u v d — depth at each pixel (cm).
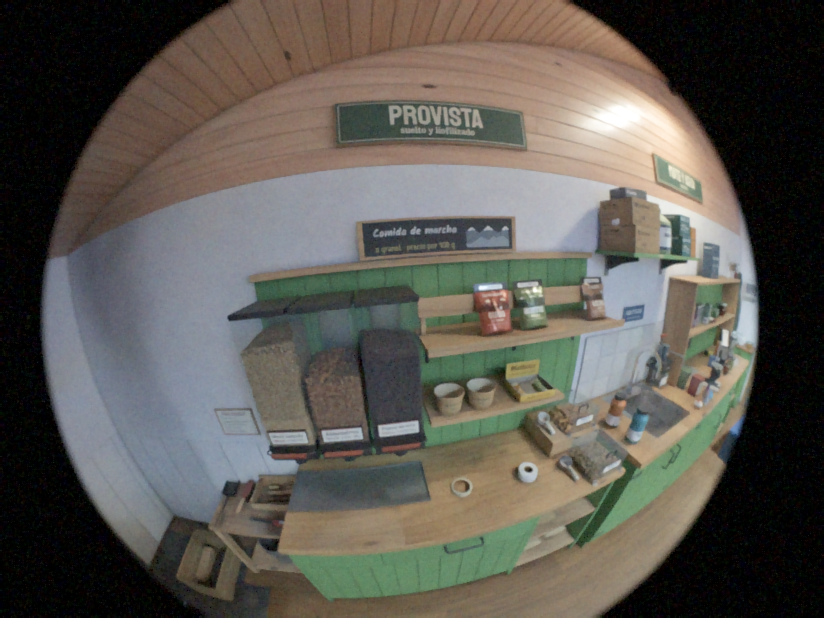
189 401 107.2
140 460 114.1
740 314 150.1
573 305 115.5
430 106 84.7
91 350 91.0
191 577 80.3
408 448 86.9
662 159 98.7
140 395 102.7
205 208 86.2
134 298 89.9
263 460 121.0
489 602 89.3
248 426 113.7
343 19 51.5
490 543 86.5
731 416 133.2
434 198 97.1
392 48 75.6
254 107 77.4
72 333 79.6
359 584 87.8
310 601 94.0
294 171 87.9
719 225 121.4
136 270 86.9
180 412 108.2
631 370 136.5
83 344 88.9
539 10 49.6
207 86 56.0
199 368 103.5
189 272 91.9
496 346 84.9
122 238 81.3
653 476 91.9
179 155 77.2
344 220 95.5
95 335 89.6
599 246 110.8
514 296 97.2
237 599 82.5
